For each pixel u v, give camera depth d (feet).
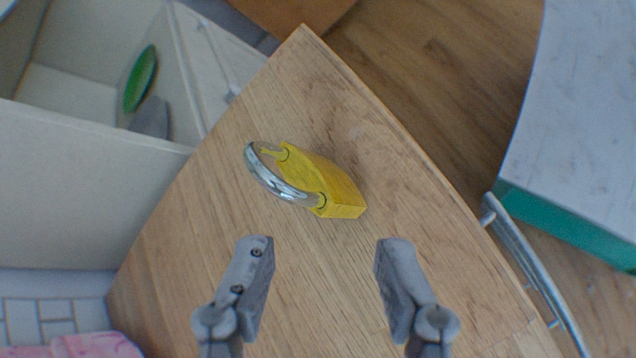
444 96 3.331
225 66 2.079
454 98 3.254
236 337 0.199
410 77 3.626
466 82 3.184
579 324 2.003
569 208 0.739
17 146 0.612
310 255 0.601
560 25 0.783
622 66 0.621
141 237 1.110
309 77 0.679
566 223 1.998
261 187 0.712
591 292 2.007
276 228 0.665
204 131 1.382
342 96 0.616
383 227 0.521
